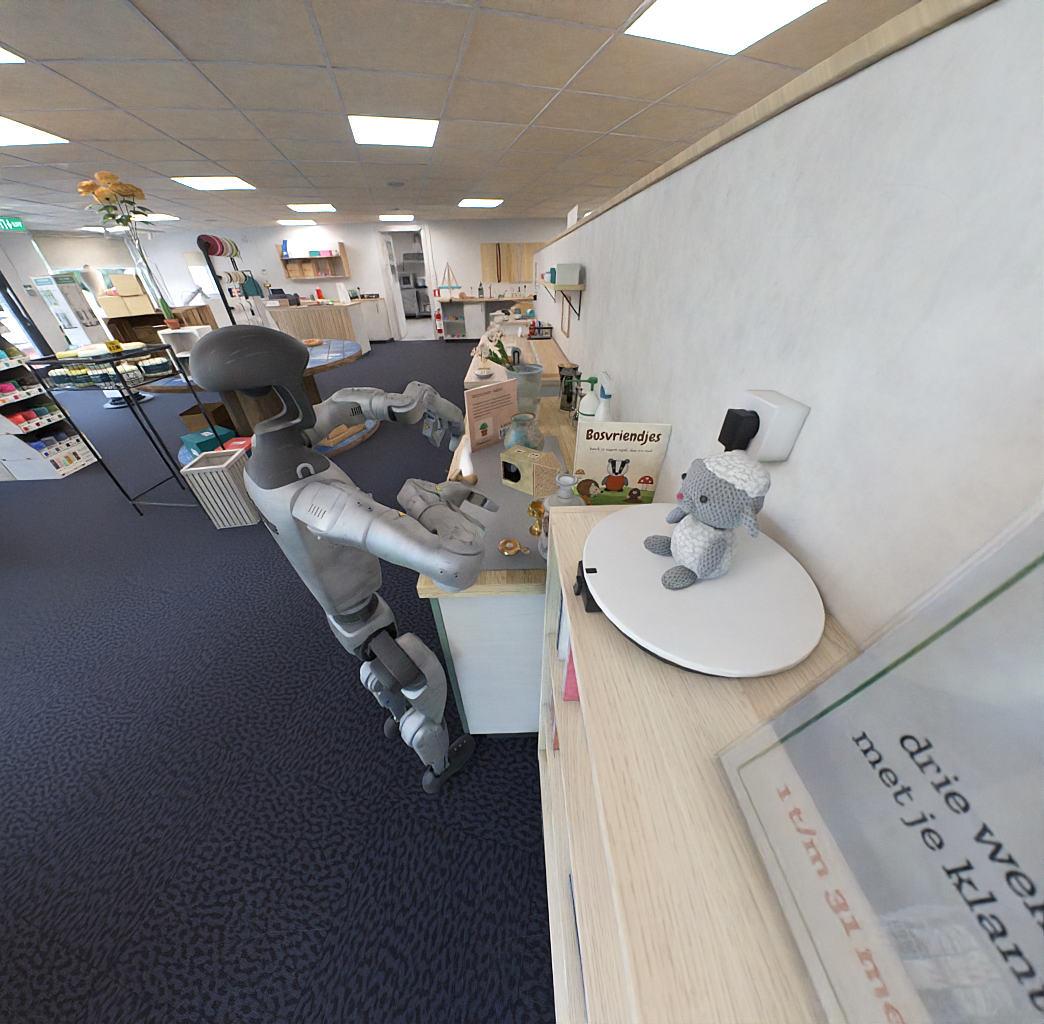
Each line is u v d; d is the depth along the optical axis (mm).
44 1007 700
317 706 1296
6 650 1469
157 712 1268
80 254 5738
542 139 2628
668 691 314
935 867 139
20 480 2790
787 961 184
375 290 7434
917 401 291
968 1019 119
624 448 802
